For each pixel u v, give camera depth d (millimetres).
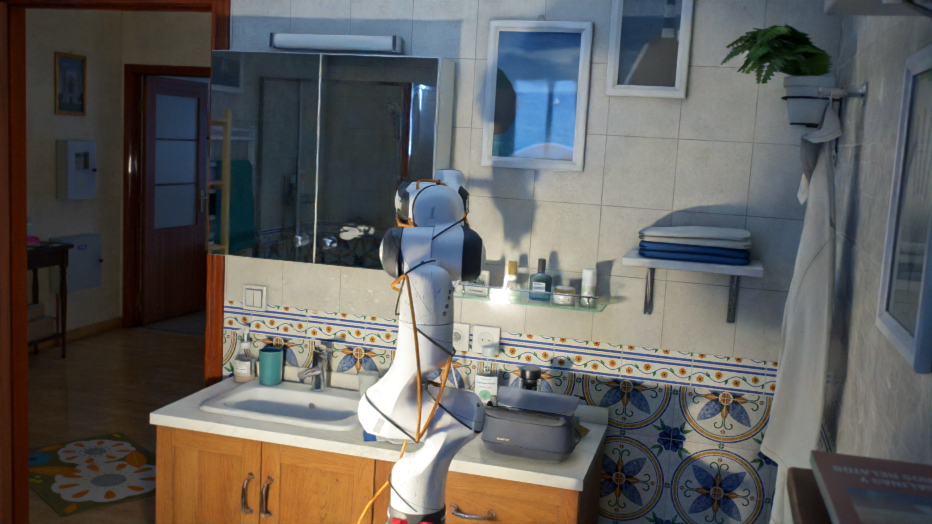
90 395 5514
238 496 2511
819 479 797
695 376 2588
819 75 2162
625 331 2628
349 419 2537
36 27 6226
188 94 7757
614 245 2610
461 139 2699
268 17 2825
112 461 4458
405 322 1788
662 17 2499
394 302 2814
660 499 2654
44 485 4121
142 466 4415
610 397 2662
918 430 1115
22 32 3211
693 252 2383
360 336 2858
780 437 1894
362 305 2844
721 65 2477
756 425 2557
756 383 2544
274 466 2460
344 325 2869
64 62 6506
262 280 2930
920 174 1199
